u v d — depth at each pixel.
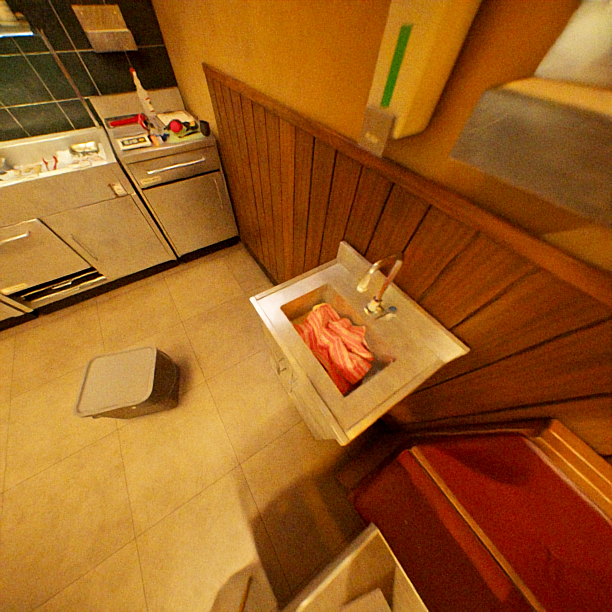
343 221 0.750
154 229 1.611
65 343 1.571
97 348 1.553
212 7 0.848
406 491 0.781
